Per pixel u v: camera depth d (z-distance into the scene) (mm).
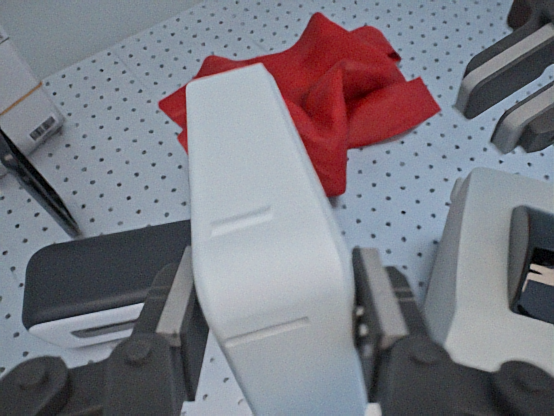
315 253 100
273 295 100
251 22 716
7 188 566
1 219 543
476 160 573
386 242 518
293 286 100
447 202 544
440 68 656
